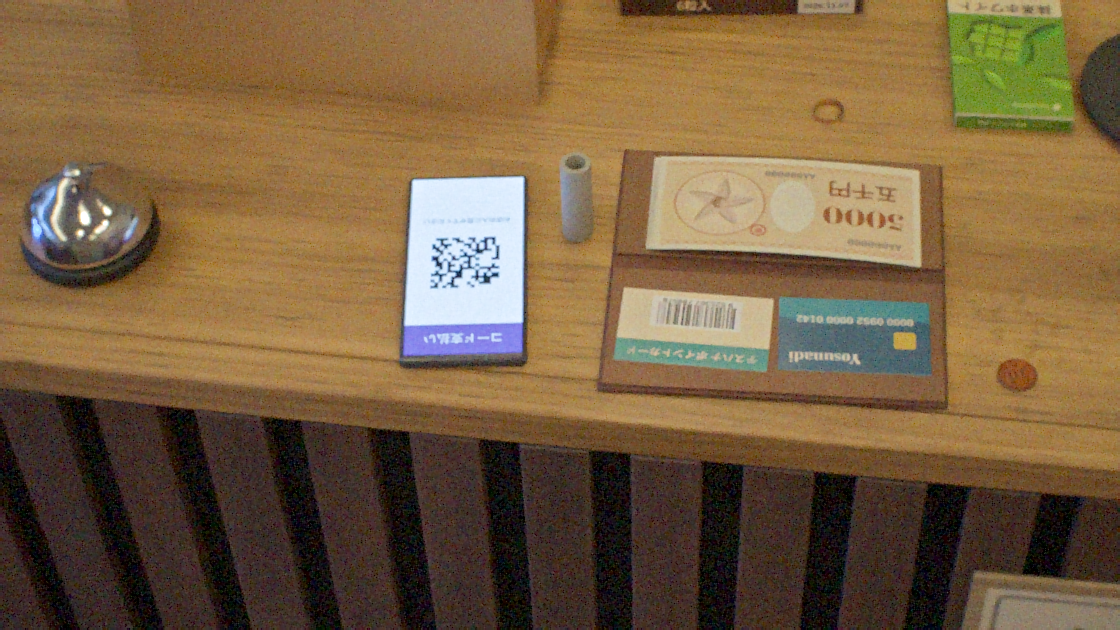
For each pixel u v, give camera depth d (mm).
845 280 1245
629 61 1383
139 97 1376
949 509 1233
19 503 1376
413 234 1276
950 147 1323
